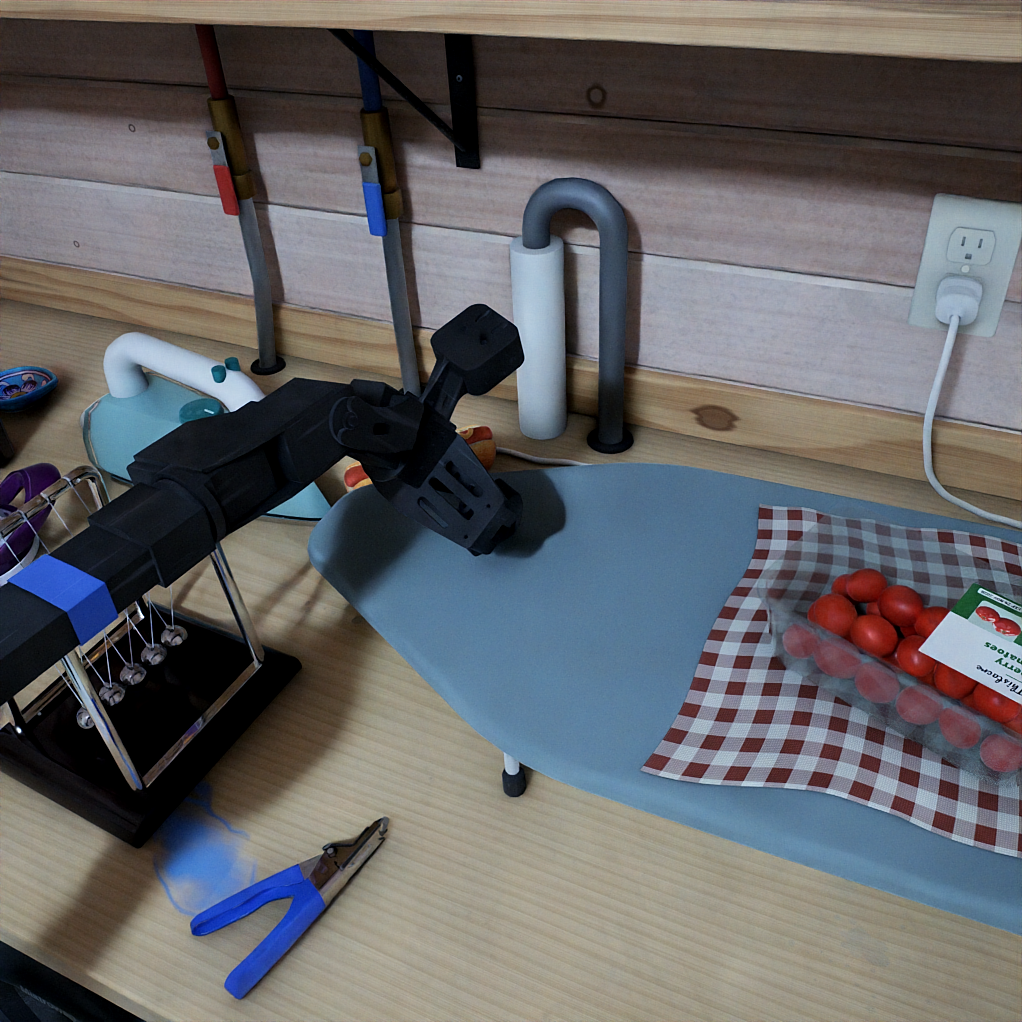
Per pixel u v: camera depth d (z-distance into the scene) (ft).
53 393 3.605
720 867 1.935
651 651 2.036
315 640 2.503
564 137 2.782
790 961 1.776
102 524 1.484
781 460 3.005
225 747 2.224
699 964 1.783
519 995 1.758
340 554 2.348
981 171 2.365
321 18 1.947
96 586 1.379
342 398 1.741
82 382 3.658
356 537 2.397
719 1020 1.701
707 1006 1.722
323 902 1.877
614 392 2.987
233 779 2.174
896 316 2.675
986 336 2.580
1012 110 2.257
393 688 2.357
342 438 1.736
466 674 2.015
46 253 4.082
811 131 2.497
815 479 2.919
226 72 3.149
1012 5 1.467
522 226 2.789
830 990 1.729
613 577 2.225
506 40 2.687
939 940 1.787
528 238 2.787
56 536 2.917
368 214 3.010
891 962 1.761
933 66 2.275
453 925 1.872
